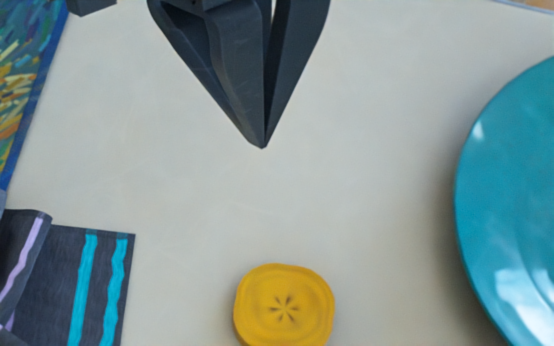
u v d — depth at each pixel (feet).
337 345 1.975
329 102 2.169
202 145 2.126
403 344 1.978
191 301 2.002
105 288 2.003
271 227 2.062
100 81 2.177
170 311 1.993
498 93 2.094
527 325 1.933
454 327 1.992
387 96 2.177
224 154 2.120
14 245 1.990
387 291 2.017
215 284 2.015
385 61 2.208
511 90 2.106
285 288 1.982
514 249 2.004
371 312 2.000
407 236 2.060
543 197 2.075
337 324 1.990
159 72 2.188
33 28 2.214
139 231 2.053
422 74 2.198
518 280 1.977
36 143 2.121
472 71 2.203
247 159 2.116
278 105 1.800
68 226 2.049
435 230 2.066
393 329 1.989
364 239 2.056
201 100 2.165
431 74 2.199
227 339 1.975
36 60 2.185
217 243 2.047
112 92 2.168
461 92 2.184
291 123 2.149
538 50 2.226
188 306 1.998
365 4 2.260
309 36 1.742
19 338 1.963
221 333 1.979
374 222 2.070
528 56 2.220
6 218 2.037
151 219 2.063
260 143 1.831
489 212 2.021
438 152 2.131
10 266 1.965
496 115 2.087
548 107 2.112
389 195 2.093
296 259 2.038
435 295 2.016
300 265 2.033
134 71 2.187
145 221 2.061
